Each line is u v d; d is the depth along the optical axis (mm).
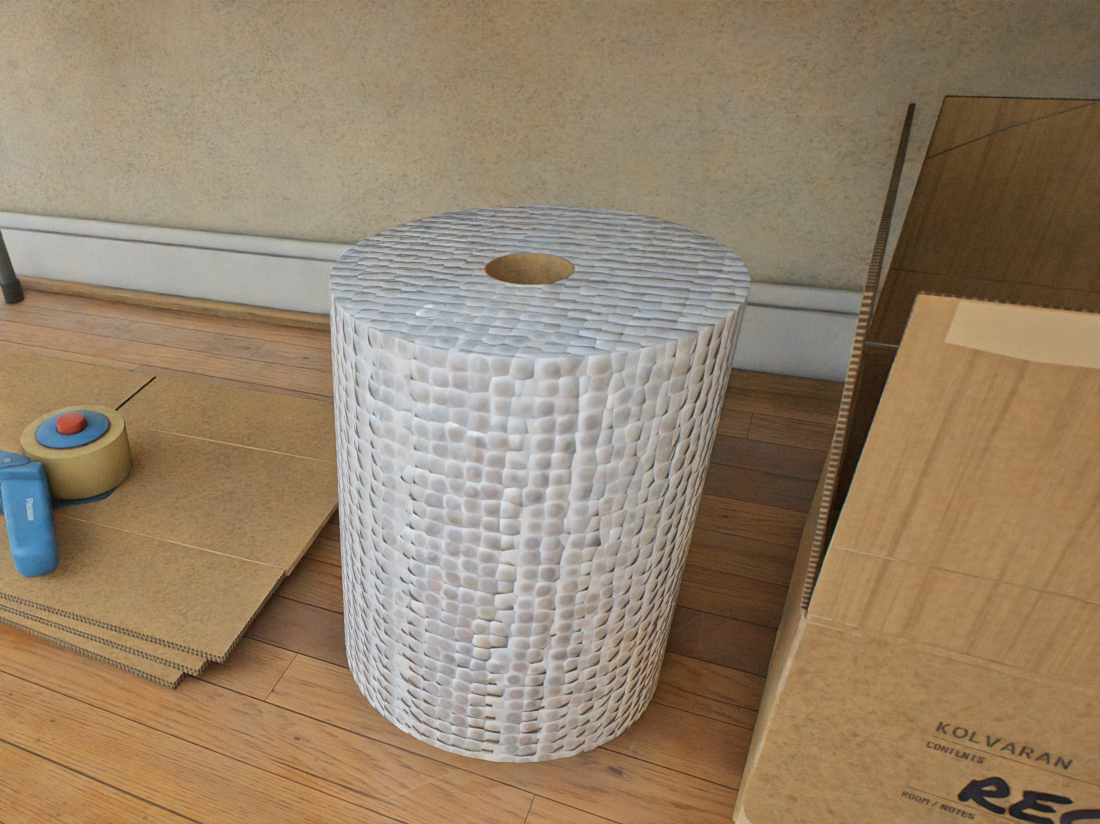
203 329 1261
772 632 706
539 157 999
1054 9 746
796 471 872
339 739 659
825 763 515
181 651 725
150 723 687
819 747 512
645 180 962
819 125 864
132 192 1282
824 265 926
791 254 935
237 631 726
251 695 701
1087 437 362
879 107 835
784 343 970
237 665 729
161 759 659
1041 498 383
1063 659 416
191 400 1046
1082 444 364
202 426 995
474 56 974
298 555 798
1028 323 350
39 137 1306
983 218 616
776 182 906
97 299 1385
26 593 789
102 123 1242
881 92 828
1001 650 428
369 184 1109
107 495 898
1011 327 354
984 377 368
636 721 648
